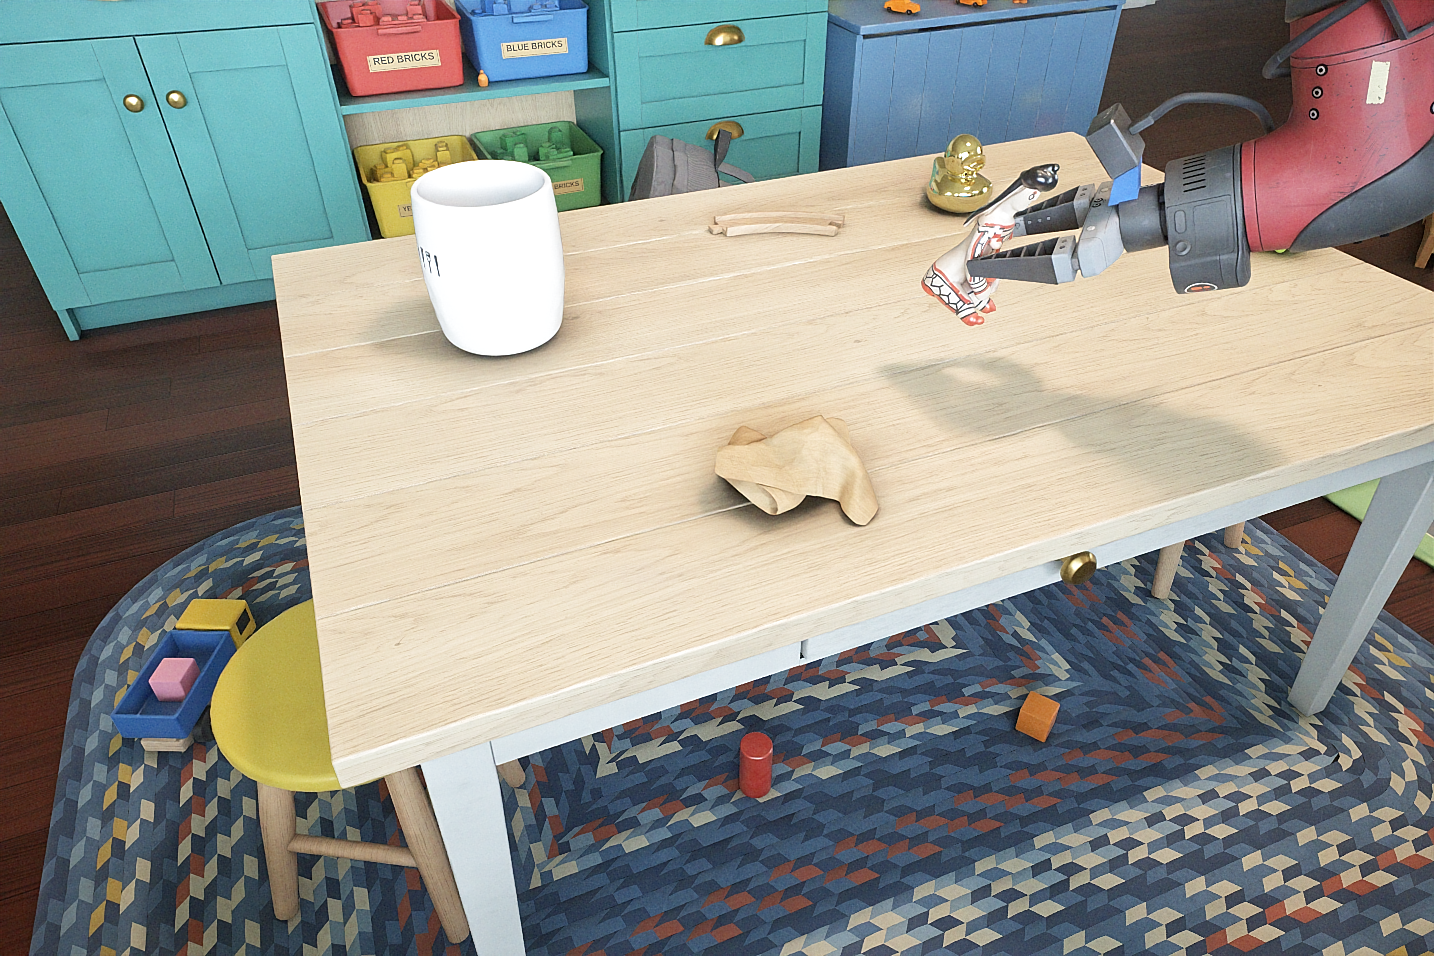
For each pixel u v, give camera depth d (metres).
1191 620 1.454
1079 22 2.583
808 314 1.068
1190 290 0.767
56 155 1.923
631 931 1.075
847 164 2.546
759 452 0.793
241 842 1.162
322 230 2.189
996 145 1.507
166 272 2.107
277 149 2.064
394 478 0.830
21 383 1.990
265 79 1.985
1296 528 1.628
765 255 1.190
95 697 1.339
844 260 1.178
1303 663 1.289
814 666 1.380
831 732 1.288
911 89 2.497
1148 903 1.103
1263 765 1.250
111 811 1.197
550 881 1.123
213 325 2.188
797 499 0.776
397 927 1.081
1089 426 0.893
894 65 2.441
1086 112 2.756
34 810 1.206
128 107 1.890
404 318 1.060
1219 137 3.198
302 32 1.957
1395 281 1.126
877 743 1.272
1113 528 0.794
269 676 0.973
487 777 0.732
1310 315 1.062
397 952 1.057
